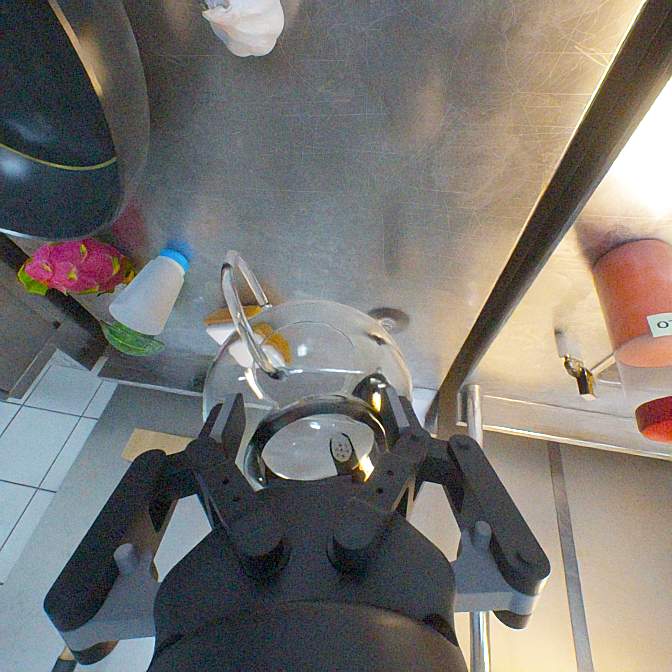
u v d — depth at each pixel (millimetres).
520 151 273
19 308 561
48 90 297
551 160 274
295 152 308
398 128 275
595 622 548
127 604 92
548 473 669
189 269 482
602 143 269
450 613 86
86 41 193
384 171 308
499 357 506
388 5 216
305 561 96
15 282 548
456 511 132
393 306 467
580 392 422
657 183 265
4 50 276
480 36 220
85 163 355
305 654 55
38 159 362
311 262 424
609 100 268
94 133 324
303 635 58
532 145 268
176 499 137
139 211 405
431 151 286
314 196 343
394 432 153
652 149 247
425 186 313
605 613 554
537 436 580
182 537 627
